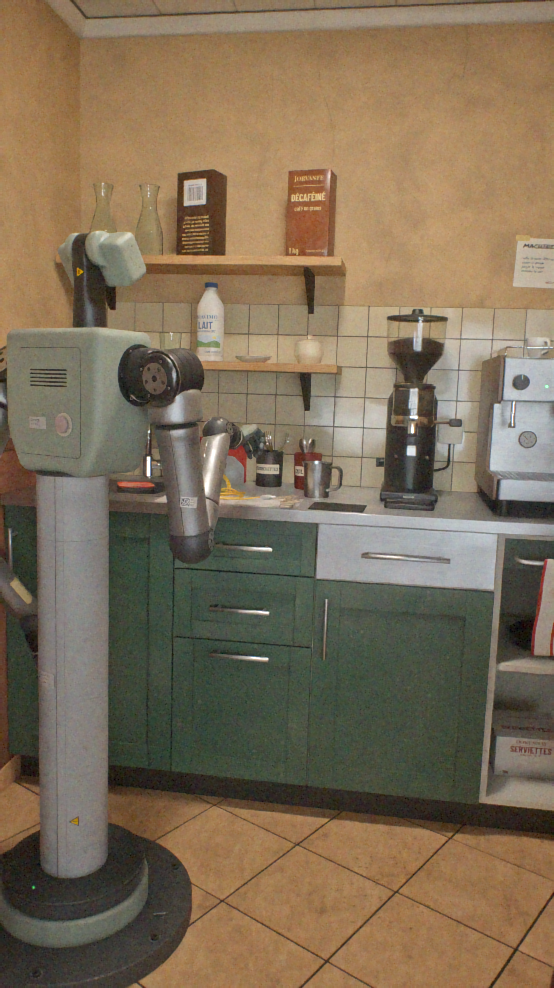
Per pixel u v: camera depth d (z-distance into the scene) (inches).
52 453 62.25
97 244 62.54
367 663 83.89
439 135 96.08
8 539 86.23
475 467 98.79
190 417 59.92
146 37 99.92
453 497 95.68
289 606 84.39
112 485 102.18
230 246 101.80
